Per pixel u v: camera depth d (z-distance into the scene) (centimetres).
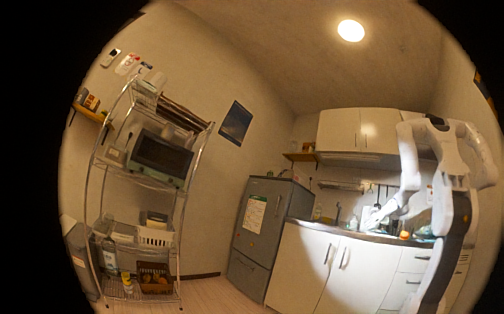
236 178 120.9
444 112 42.3
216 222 105.7
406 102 87.9
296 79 125.3
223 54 75.7
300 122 188.4
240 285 91.8
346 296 53.1
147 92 27.3
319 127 125.4
